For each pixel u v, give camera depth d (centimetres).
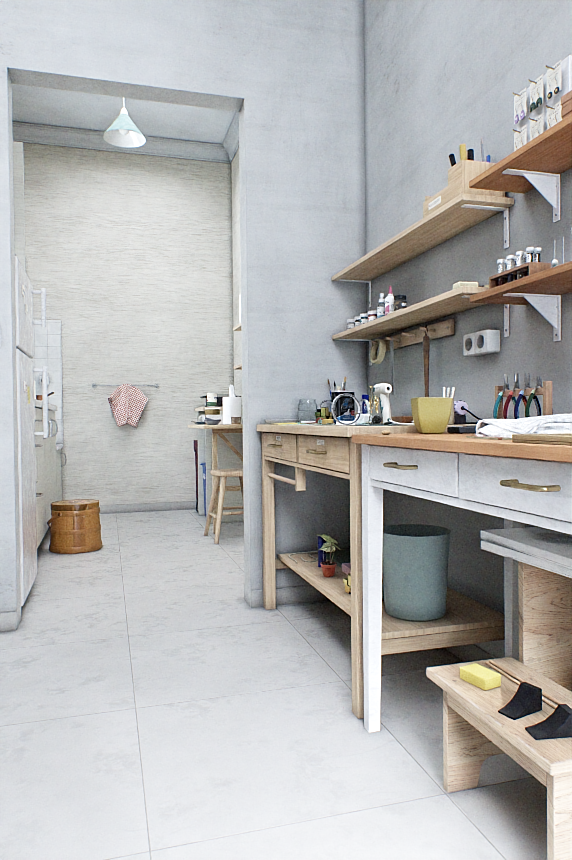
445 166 212.2
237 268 546.0
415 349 234.7
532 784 135.5
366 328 239.2
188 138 543.8
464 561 204.5
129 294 543.7
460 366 205.1
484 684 123.6
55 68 242.0
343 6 273.8
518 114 163.6
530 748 102.4
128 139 411.4
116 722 165.4
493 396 187.9
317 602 271.6
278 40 266.0
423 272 227.9
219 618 251.2
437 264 218.3
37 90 462.4
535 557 119.3
